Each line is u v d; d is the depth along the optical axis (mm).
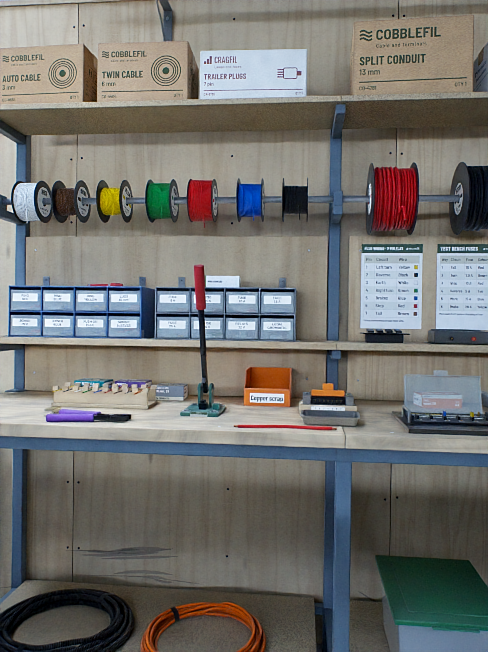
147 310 1925
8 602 1945
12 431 1442
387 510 2017
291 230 2043
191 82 1844
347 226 2022
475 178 1685
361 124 1905
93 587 2062
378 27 1715
